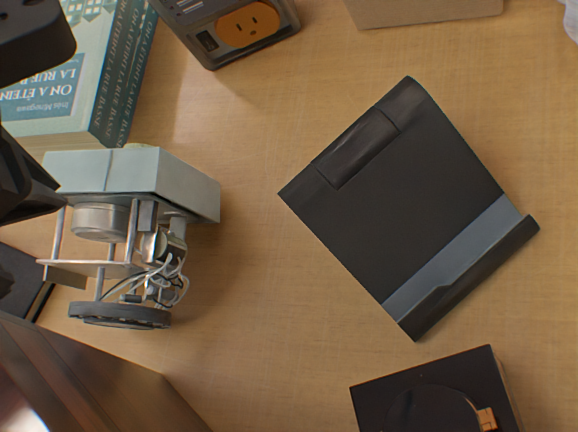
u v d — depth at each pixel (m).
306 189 0.443
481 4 0.532
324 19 0.598
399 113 0.441
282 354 0.509
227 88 0.607
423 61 0.553
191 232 0.569
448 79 0.541
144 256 0.508
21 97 0.606
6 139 0.421
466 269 0.466
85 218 0.525
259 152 0.574
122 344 0.555
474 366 0.415
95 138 0.580
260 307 0.527
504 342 0.462
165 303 0.555
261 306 0.527
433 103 0.444
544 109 0.507
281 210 0.549
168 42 0.647
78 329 0.573
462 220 0.472
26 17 0.327
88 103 0.579
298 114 0.574
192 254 0.562
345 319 0.503
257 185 0.564
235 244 0.552
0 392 0.332
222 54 0.612
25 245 0.620
